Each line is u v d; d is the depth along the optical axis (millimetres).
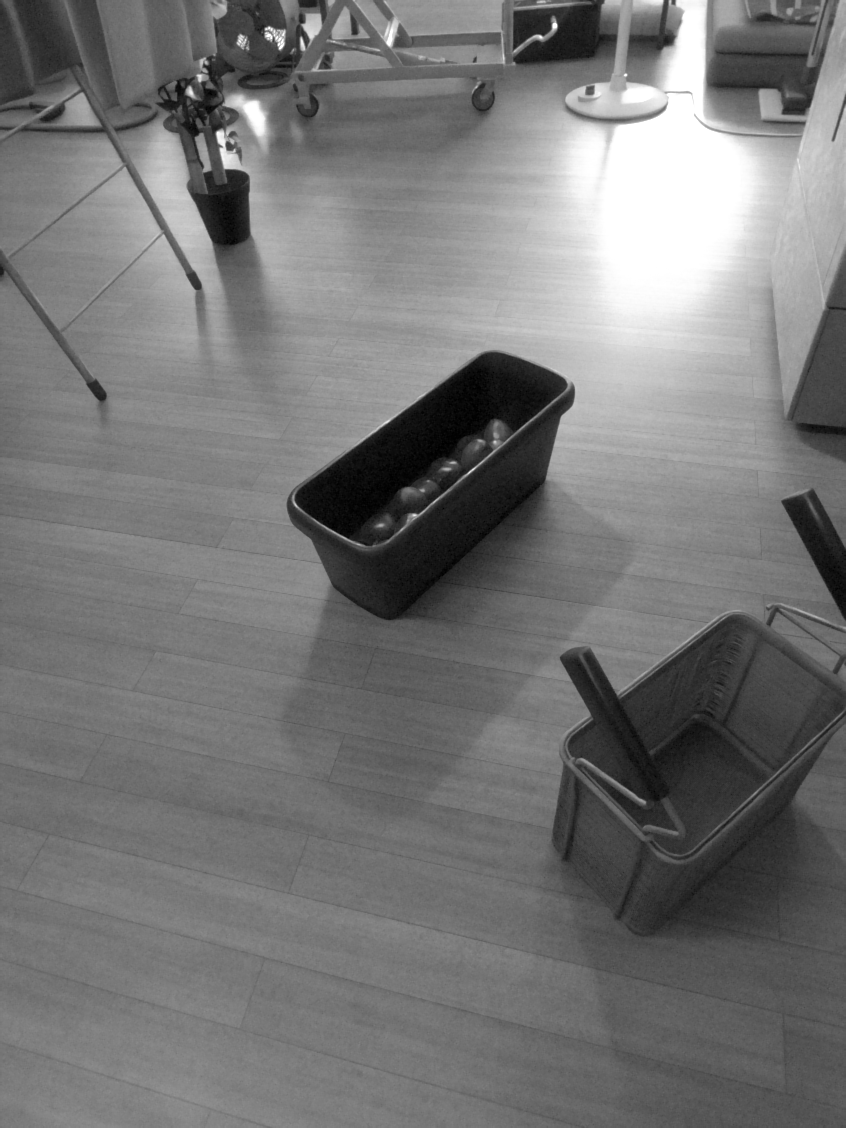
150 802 1039
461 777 1041
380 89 2997
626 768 672
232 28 3020
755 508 1353
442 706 1116
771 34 2668
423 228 2159
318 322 1849
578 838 888
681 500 1376
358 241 2126
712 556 1283
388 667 1167
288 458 1512
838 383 1382
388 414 1590
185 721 1122
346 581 1200
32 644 1232
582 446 1490
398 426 1272
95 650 1218
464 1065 818
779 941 883
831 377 1377
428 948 898
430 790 1030
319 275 2006
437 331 1794
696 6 3586
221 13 1865
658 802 1002
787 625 1181
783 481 1395
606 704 652
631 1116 780
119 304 1959
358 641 1203
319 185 2399
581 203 2215
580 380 1635
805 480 1394
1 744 1111
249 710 1129
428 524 1111
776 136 2480
